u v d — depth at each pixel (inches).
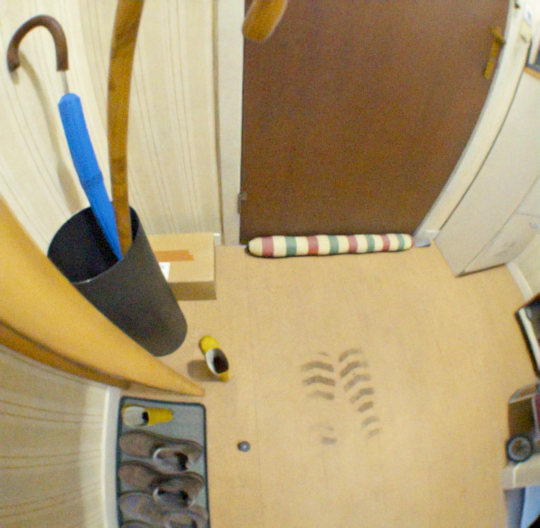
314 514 11.44
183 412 20.37
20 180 10.54
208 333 27.64
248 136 24.10
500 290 29.70
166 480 12.41
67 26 10.45
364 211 33.66
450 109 19.31
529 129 13.00
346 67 17.81
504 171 20.13
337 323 28.65
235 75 18.46
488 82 14.46
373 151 25.45
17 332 2.82
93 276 18.82
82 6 10.56
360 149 25.33
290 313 29.84
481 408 15.41
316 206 32.56
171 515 10.69
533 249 25.50
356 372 23.72
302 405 21.40
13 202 10.06
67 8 9.25
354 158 26.36
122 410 18.70
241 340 27.16
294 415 20.60
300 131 23.73
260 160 26.54
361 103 20.75
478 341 23.41
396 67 16.90
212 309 30.03
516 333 21.92
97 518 7.20
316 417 20.25
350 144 24.85
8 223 2.28
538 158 12.65
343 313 29.66
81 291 11.69
